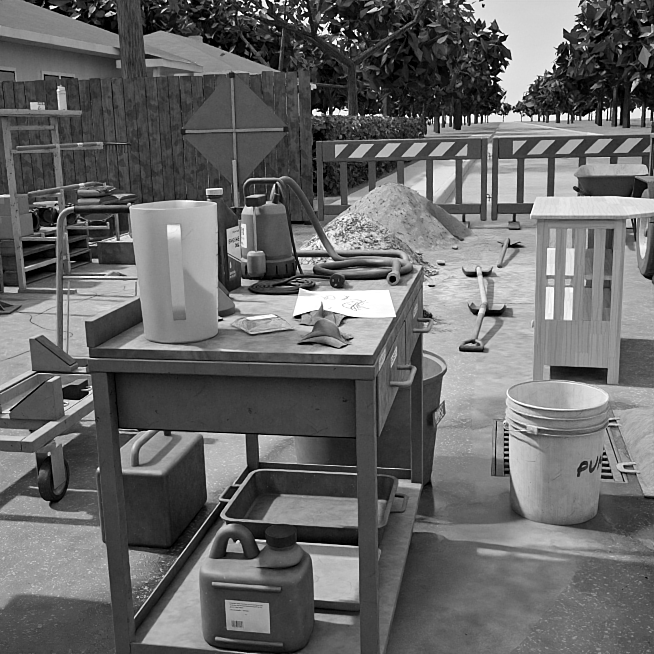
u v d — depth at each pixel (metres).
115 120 10.823
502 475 3.016
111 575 1.694
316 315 1.734
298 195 2.411
